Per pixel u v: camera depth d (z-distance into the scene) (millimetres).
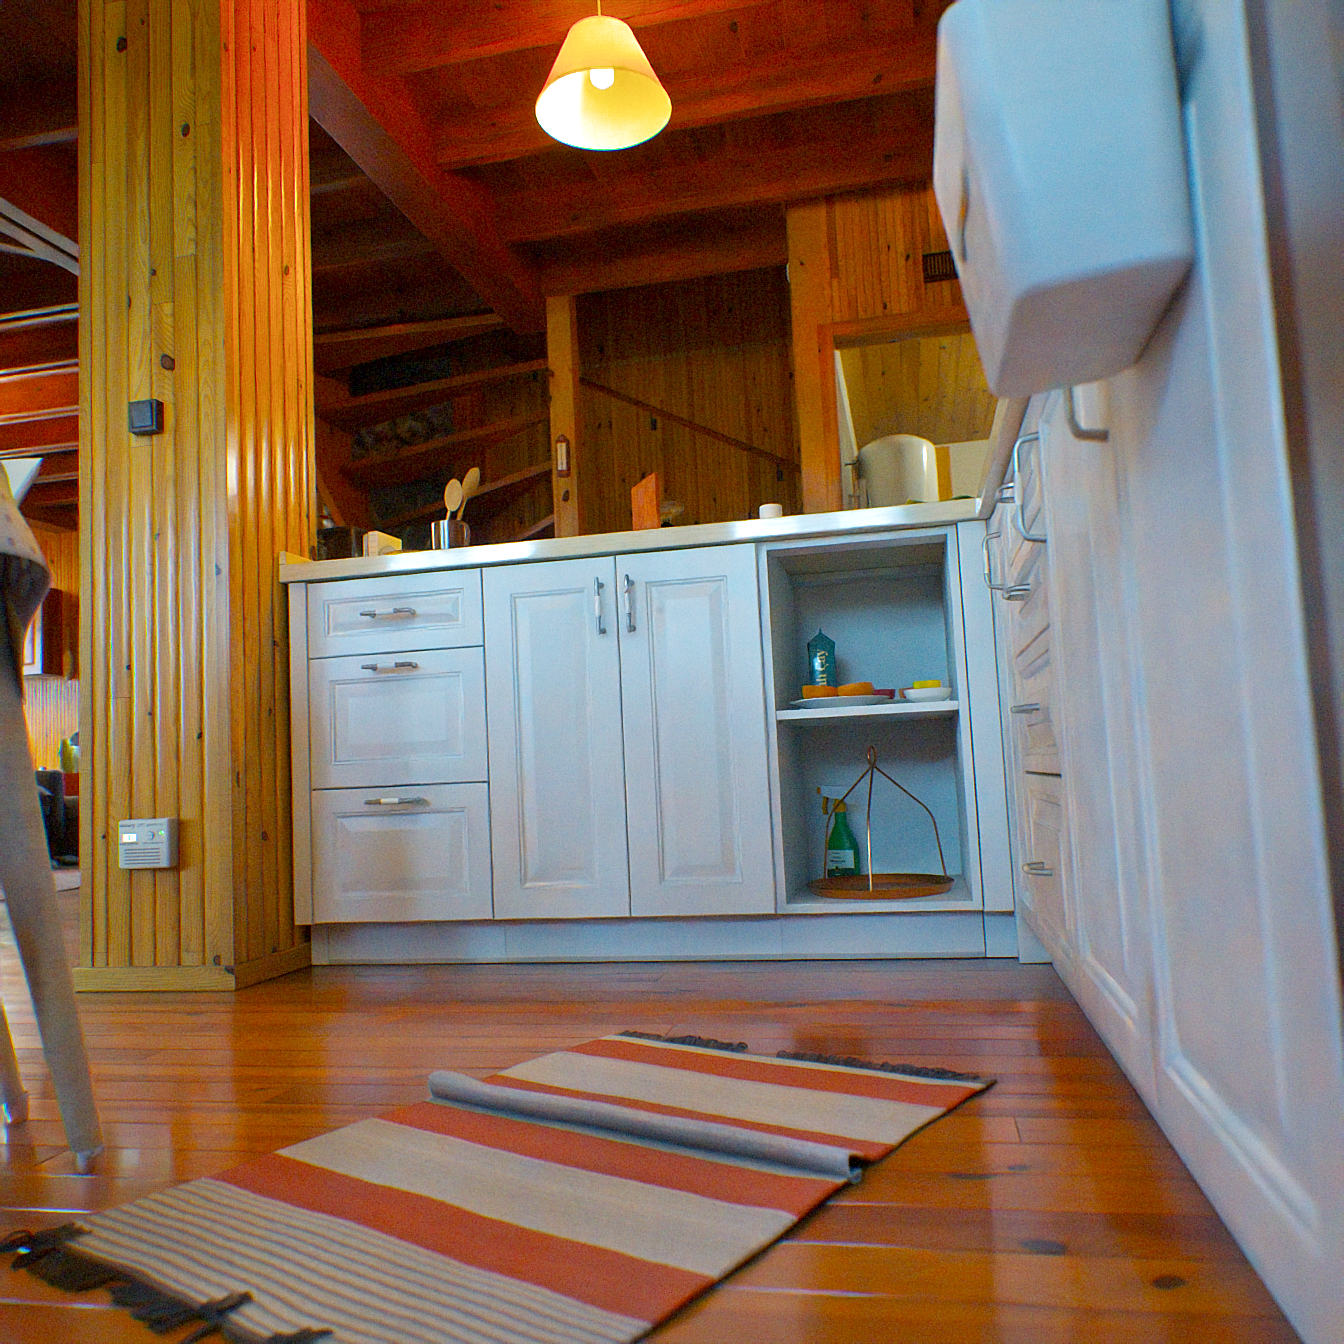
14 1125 1342
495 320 4976
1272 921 567
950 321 4108
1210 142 593
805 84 3525
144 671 2287
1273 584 519
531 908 2277
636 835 2241
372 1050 1634
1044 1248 874
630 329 6221
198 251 2335
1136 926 913
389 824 2363
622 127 2978
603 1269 865
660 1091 1338
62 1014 1141
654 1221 951
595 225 4264
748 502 5999
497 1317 794
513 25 3176
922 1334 752
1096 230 606
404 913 2337
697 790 2221
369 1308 819
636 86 2920
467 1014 1854
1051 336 689
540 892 2276
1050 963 2055
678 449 6109
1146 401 755
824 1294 816
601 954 2305
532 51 3496
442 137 3793
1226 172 548
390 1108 1337
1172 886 774
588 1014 1809
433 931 2389
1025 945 2064
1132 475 815
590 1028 1708
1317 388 434
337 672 2412
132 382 2346
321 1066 1555
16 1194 1105
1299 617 495
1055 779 1380
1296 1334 729
